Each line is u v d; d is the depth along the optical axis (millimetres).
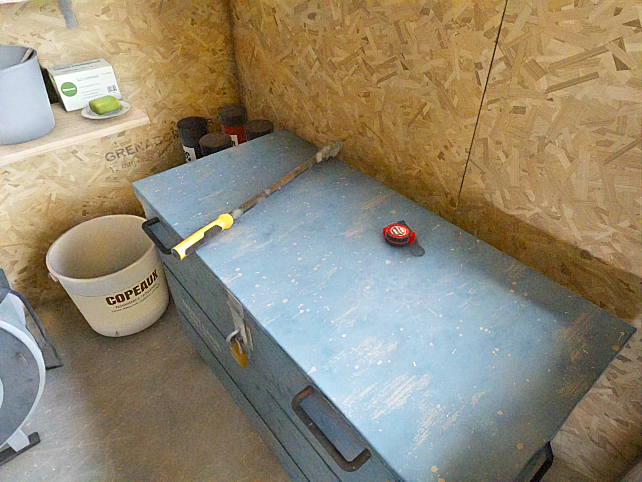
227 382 1079
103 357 1281
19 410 990
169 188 931
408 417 534
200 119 1339
